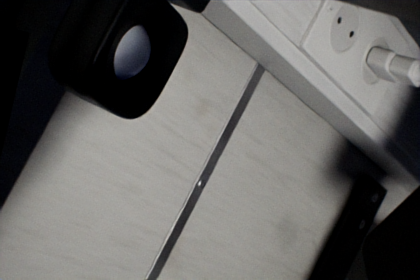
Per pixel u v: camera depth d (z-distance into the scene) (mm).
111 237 474
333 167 649
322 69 494
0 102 82
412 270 117
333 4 475
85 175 442
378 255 127
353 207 676
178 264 533
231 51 503
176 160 497
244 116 536
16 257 423
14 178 357
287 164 595
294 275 658
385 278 124
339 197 674
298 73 489
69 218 443
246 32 452
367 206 694
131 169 469
